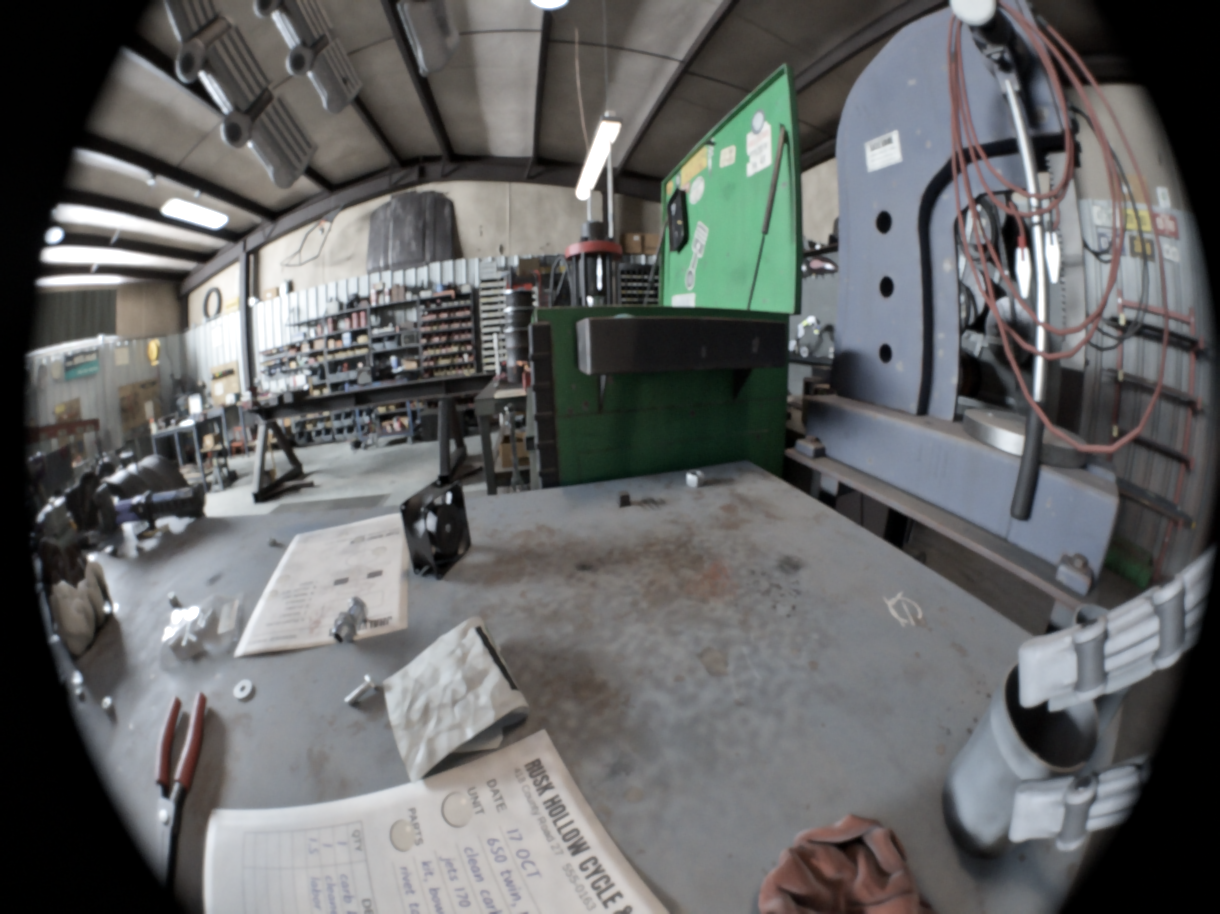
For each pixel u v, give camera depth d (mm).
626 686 236
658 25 2311
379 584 331
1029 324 1205
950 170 343
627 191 5582
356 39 1796
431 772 156
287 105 62
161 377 2769
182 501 340
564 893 102
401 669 230
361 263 4769
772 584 334
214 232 2850
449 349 5054
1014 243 1388
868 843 89
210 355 3763
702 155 1079
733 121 870
